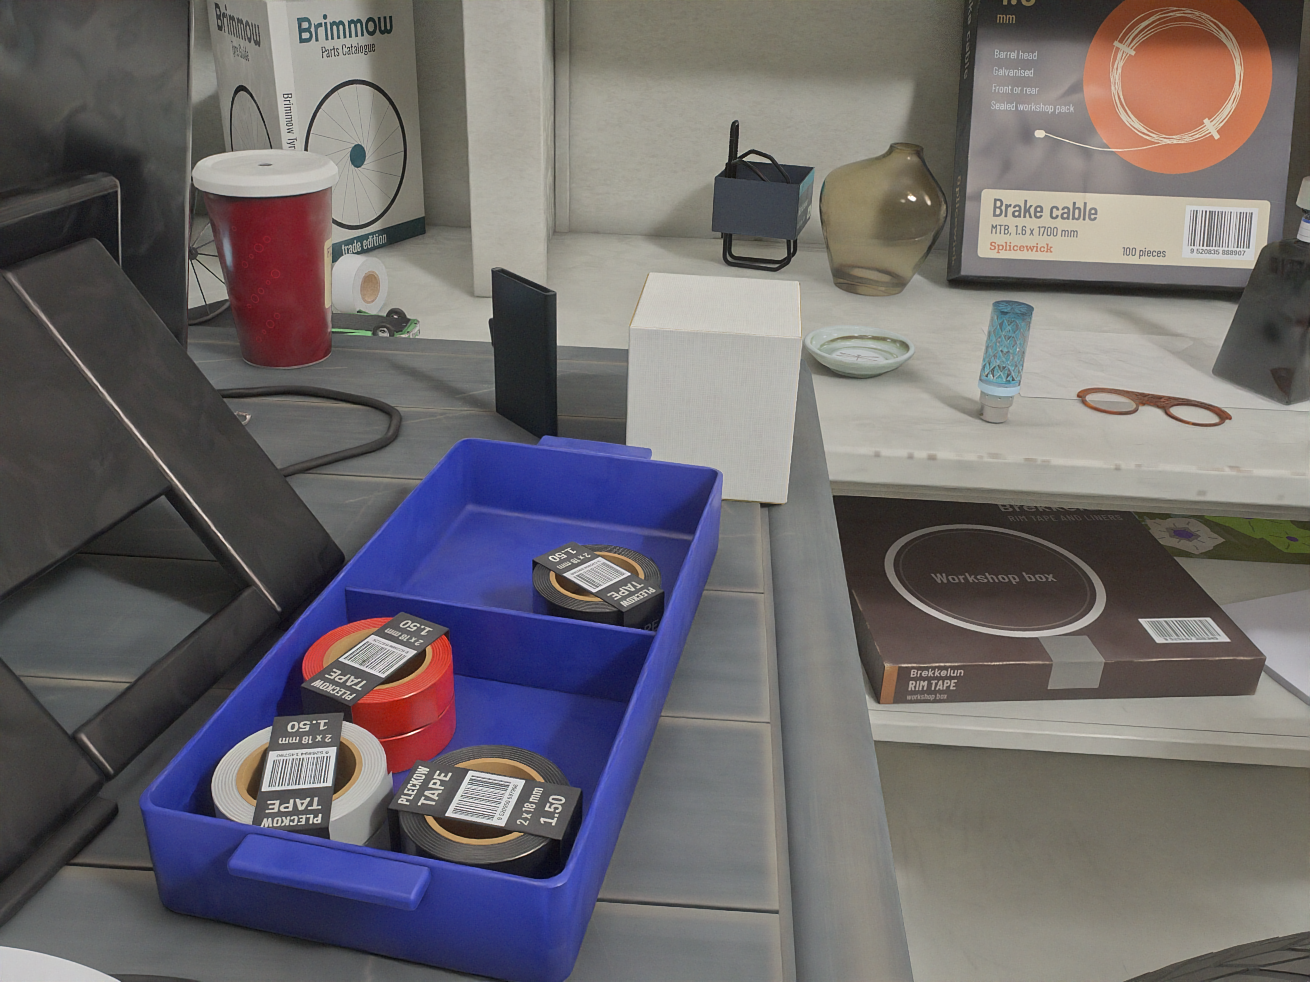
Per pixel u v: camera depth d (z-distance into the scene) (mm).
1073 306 1219
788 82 1325
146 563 583
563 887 346
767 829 432
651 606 499
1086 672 1067
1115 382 1025
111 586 563
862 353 1047
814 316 1161
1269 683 1116
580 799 389
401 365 833
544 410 716
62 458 468
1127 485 886
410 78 1294
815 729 485
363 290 1126
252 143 1126
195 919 386
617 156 1373
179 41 564
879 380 1013
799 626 552
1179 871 1491
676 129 1356
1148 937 1394
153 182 581
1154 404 981
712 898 401
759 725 486
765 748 473
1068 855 1510
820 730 484
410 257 1295
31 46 479
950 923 1403
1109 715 1064
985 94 1204
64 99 506
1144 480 884
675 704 497
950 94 1321
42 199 503
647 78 1332
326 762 397
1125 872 1487
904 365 1048
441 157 1385
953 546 1242
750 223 1242
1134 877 1480
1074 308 1213
